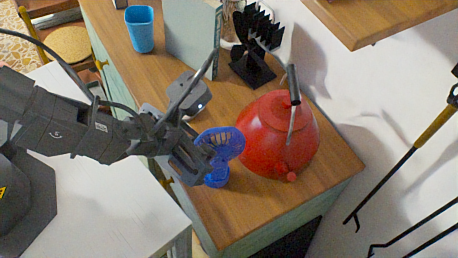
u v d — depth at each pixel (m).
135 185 0.691
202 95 0.500
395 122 0.714
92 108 0.450
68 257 0.614
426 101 0.634
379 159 0.795
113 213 0.659
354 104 0.796
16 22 2.102
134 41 0.906
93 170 0.701
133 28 0.866
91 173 0.697
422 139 0.612
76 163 0.705
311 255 1.296
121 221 0.653
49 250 0.617
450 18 0.542
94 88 1.696
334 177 0.796
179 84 0.513
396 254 0.873
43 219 0.635
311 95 0.922
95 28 0.978
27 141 0.420
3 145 0.657
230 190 0.760
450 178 0.653
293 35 0.890
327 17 0.466
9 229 0.617
